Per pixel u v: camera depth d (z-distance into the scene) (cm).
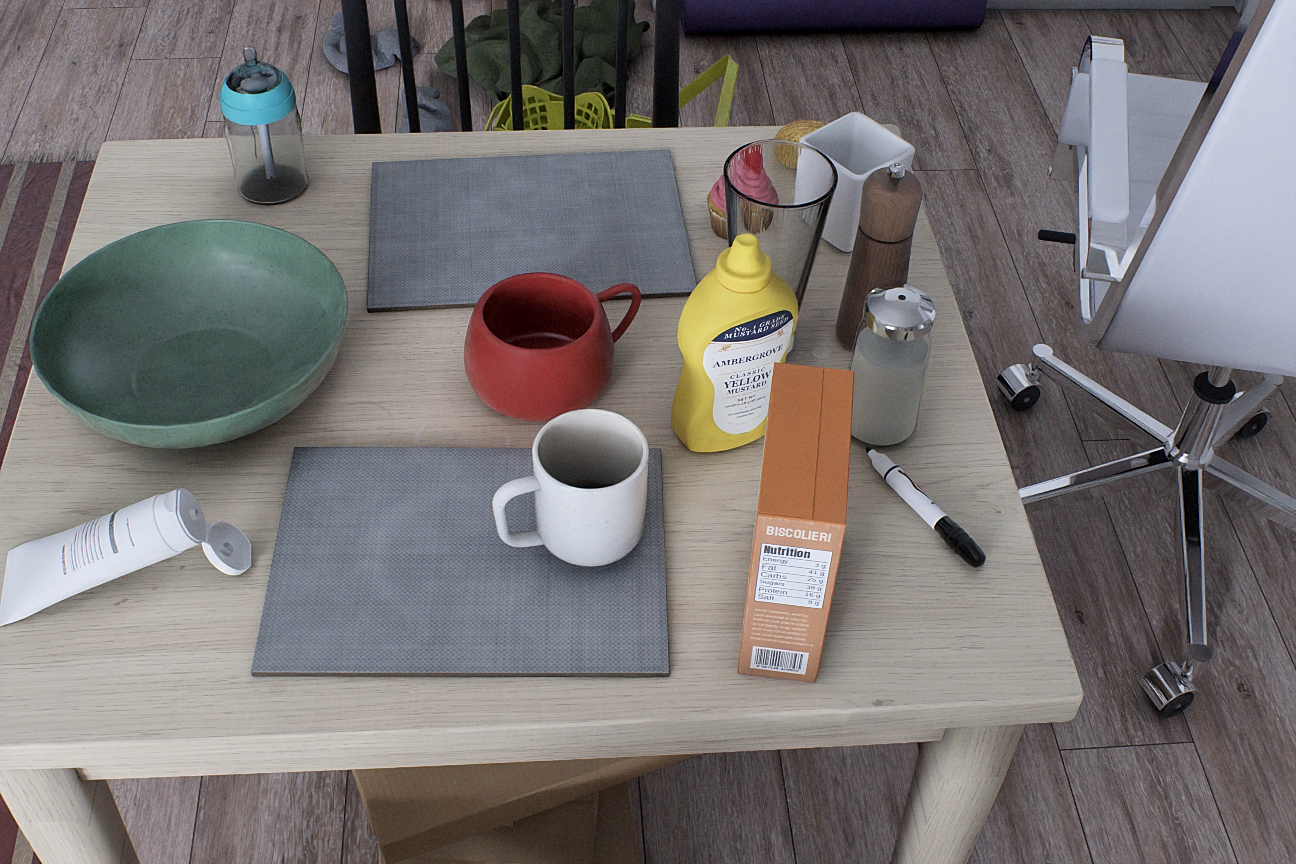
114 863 117.1
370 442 118.7
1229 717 190.6
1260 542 211.6
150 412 119.1
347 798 179.1
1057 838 178.0
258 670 102.5
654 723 101.6
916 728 104.6
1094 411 214.5
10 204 256.6
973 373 126.3
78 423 119.2
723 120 209.6
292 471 115.5
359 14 172.1
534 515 113.1
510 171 143.3
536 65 281.4
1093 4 313.5
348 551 110.1
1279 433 227.1
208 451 117.5
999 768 114.2
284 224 137.6
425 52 294.5
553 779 135.0
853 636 106.8
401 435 119.3
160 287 126.7
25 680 102.0
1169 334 156.0
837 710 102.4
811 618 98.6
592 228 137.5
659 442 119.6
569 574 109.2
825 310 131.4
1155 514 214.8
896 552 112.4
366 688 102.5
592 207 139.7
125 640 104.6
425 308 129.7
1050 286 249.8
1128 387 233.2
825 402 99.0
